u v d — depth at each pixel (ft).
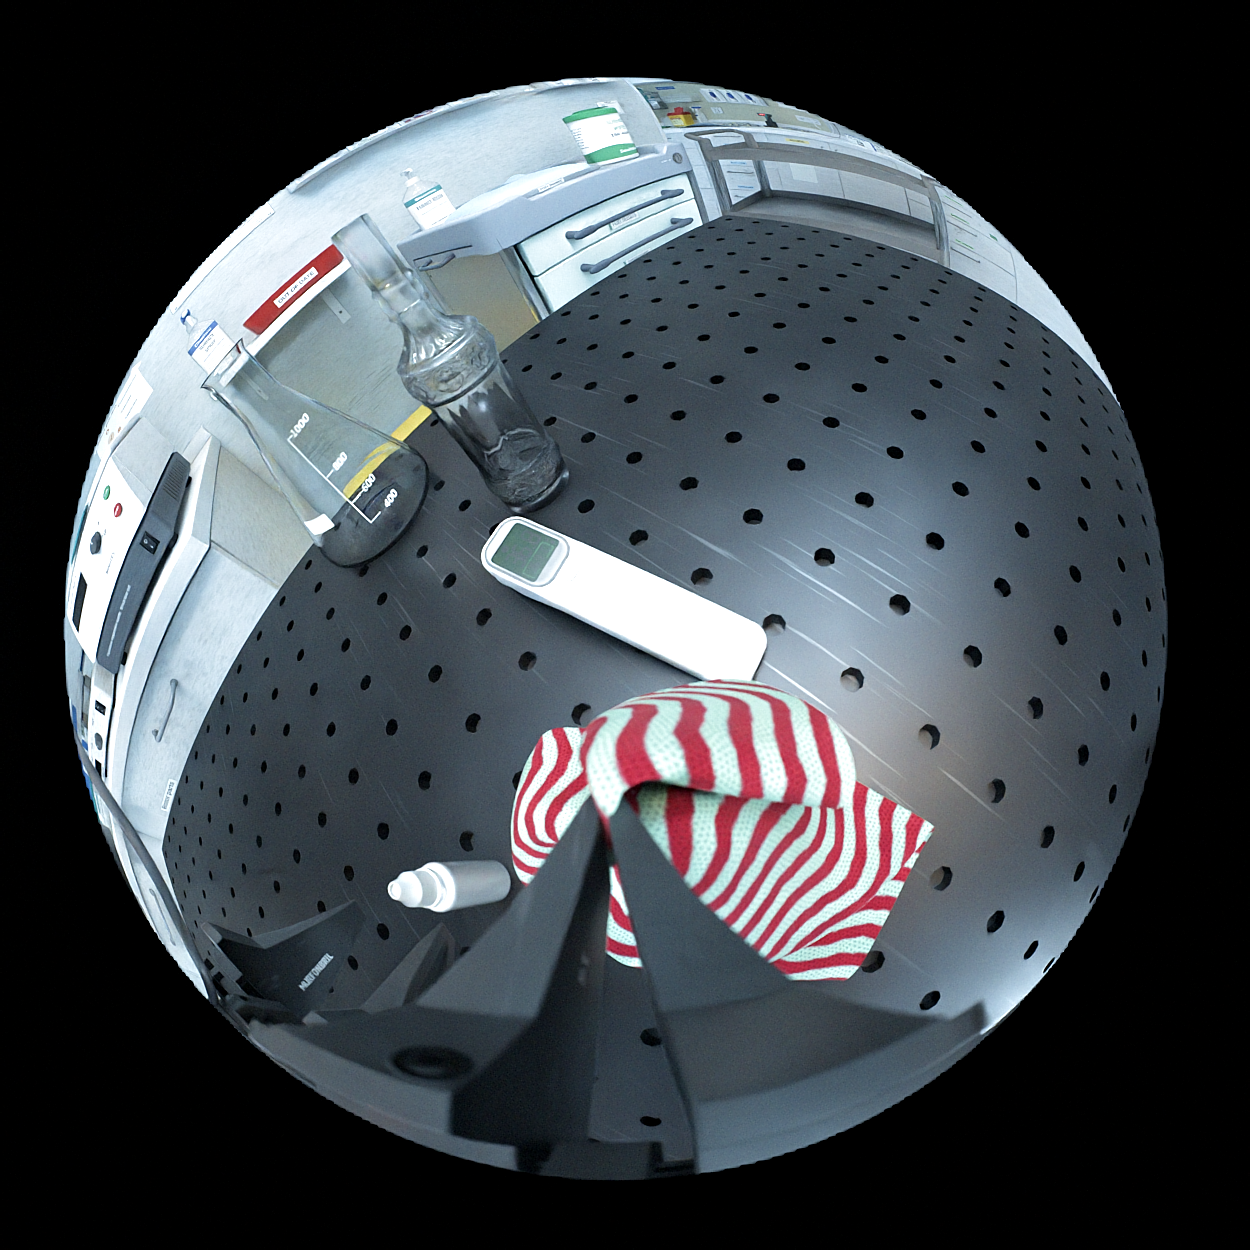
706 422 0.989
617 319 1.324
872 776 0.602
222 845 0.994
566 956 0.170
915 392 0.845
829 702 0.671
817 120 2.611
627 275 1.485
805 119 2.857
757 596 0.782
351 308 2.290
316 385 2.490
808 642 0.720
